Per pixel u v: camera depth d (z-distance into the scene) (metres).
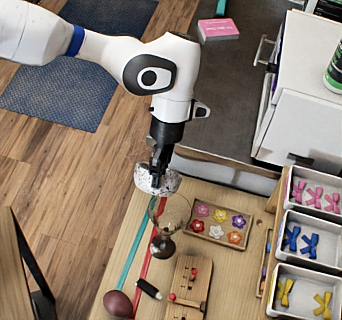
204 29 1.415
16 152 2.173
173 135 0.951
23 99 2.360
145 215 1.176
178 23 2.854
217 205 1.199
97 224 1.996
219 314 1.040
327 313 0.842
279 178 1.162
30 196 2.041
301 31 1.061
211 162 1.190
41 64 0.759
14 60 0.731
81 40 0.865
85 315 1.754
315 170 1.111
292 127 1.010
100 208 2.043
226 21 1.452
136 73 0.829
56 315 1.617
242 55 1.393
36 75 2.469
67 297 1.789
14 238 1.063
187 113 0.938
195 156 1.184
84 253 1.910
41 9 0.724
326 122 0.966
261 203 1.229
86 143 2.243
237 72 1.345
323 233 0.961
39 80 2.449
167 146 0.984
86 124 2.299
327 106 0.927
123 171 2.169
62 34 0.758
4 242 1.054
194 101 0.926
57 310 1.752
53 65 2.525
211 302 1.056
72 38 0.849
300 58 1.000
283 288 0.878
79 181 2.114
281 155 1.101
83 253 1.910
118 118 2.353
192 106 0.930
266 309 0.856
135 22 2.807
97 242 1.946
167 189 1.046
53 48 0.743
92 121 2.314
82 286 1.824
